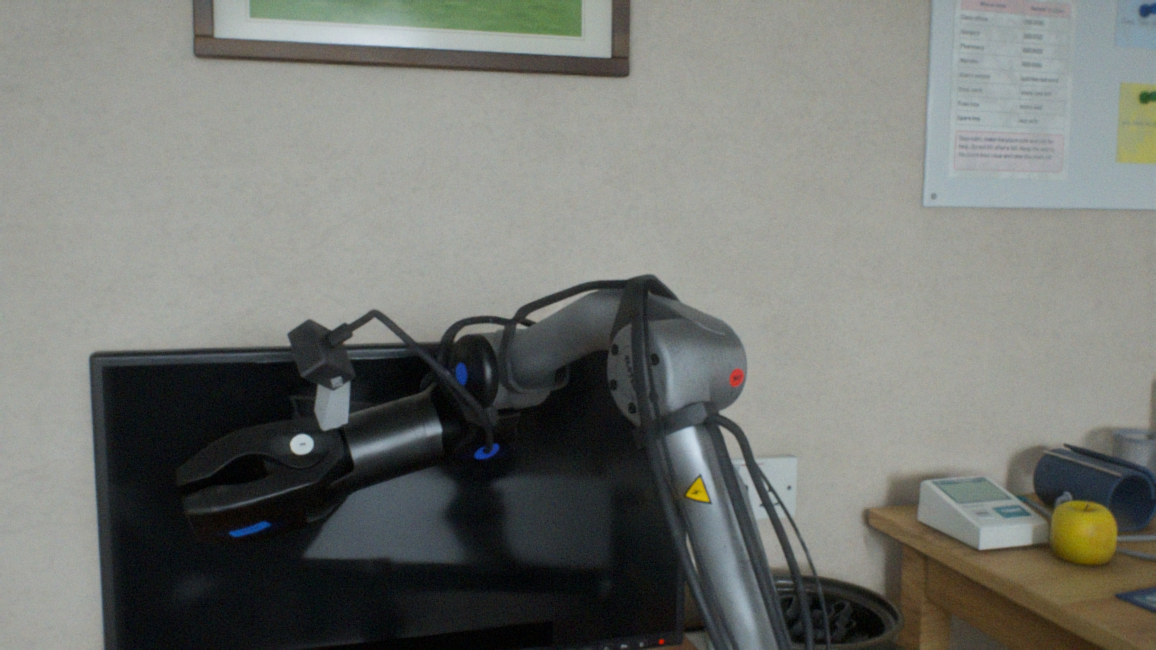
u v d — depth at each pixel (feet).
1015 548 4.226
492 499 3.596
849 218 4.684
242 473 2.769
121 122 3.772
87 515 3.887
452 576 3.591
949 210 4.833
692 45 4.376
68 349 3.802
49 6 3.659
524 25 4.136
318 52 3.886
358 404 3.169
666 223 4.431
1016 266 4.977
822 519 4.819
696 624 4.570
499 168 4.196
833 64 4.576
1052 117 4.907
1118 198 5.077
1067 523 4.008
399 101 4.052
